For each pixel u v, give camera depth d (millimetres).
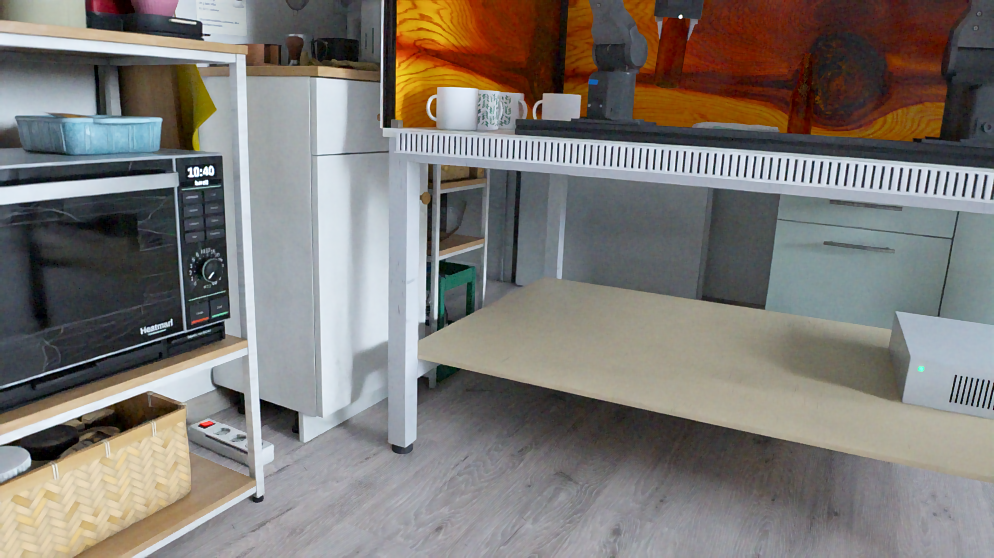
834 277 2093
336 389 1584
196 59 1084
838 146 1059
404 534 1277
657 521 1350
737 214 2752
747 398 1378
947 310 1957
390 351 1528
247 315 1257
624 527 1327
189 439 1581
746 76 1984
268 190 1500
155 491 1189
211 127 1550
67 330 959
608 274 2915
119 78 1352
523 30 1948
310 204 1448
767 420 1278
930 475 1553
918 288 1984
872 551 1264
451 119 1395
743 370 1534
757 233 2728
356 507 1356
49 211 912
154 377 1097
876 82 1836
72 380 994
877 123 1855
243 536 1243
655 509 1392
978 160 972
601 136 1221
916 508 1413
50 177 906
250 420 1310
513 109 1615
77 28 898
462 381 2017
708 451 1646
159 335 1100
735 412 1310
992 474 1091
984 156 972
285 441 1609
